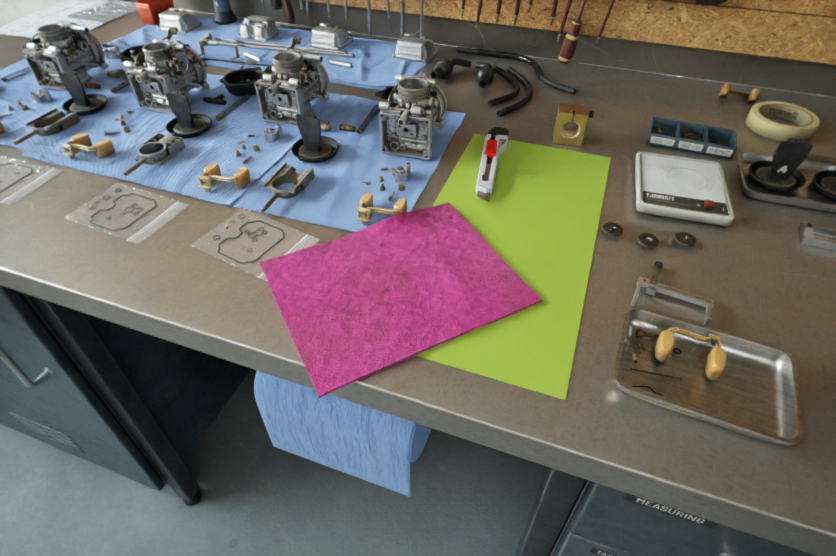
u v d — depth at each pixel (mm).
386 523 1272
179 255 634
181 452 1263
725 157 790
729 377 503
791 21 880
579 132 805
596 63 1047
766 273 610
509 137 841
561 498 624
